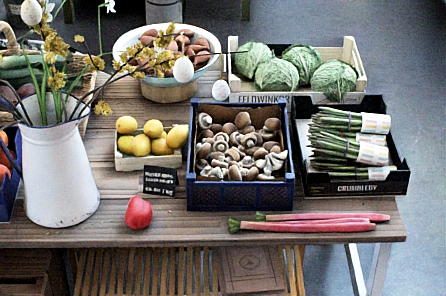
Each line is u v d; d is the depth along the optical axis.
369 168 2.192
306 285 2.916
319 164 2.203
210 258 3.032
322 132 2.188
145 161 2.267
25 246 2.059
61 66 2.584
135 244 2.062
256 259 2.354
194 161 2.246
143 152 2.251
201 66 2.539
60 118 2.035
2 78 2.433
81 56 2.625
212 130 2.381
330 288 2.904
